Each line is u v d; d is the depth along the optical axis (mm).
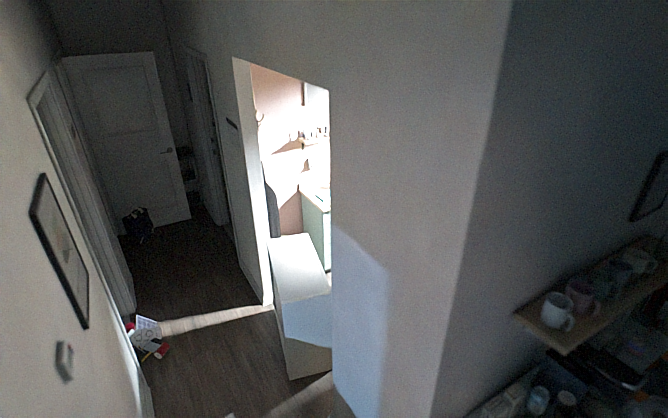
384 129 1180
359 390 1945
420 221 1141
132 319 3310
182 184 4558
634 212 1532
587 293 1349
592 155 1158
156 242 4362
